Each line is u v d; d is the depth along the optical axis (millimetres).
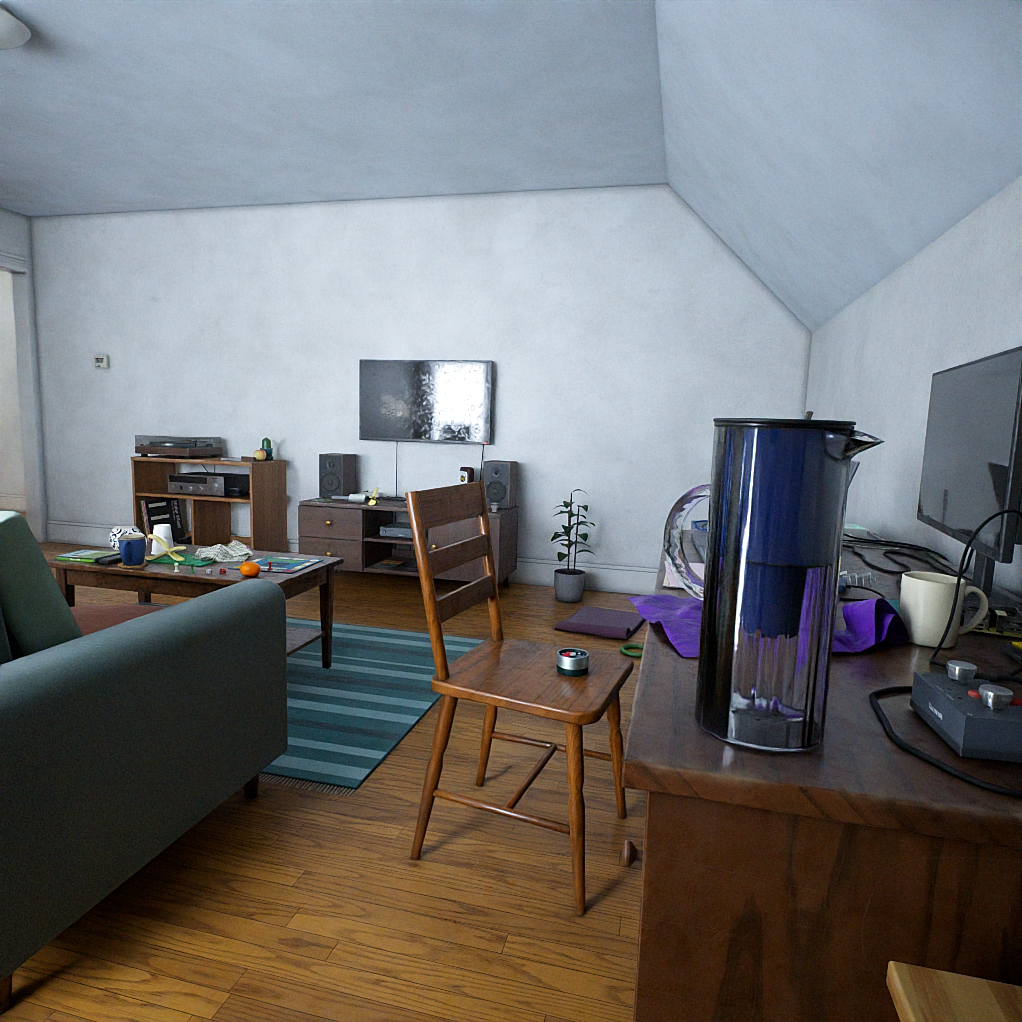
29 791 1132
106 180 4225
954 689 702
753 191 2897
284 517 4743
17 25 2446
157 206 4726
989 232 1606
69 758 1204
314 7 2375
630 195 4041
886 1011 608
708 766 611
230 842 1674
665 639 975
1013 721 628
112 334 5039
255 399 4812
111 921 1403
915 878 588
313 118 3257
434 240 4362
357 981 1273
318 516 4207
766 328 3945
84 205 4756
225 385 4858
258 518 4451
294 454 4788
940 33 1345
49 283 5122
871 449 2496
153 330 4949
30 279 5125
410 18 2422
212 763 1587
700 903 638
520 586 4402
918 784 591
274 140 3531
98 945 1339
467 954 1345
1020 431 989
